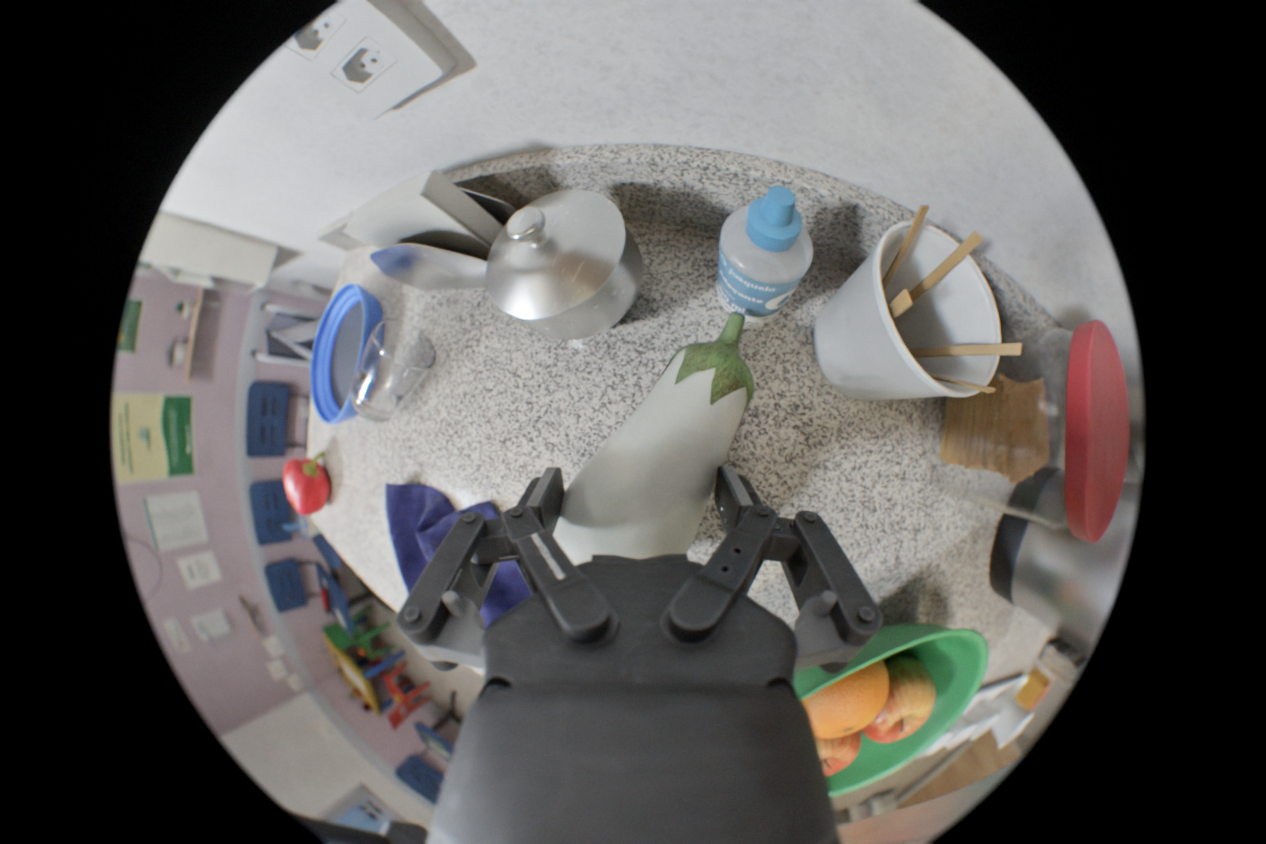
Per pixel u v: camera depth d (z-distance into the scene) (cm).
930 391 8.9
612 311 16.5
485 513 22.6
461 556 8.8
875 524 16.7
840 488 17.4
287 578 100.4
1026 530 9.3
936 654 12.1
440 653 6.2
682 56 6.4
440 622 6.6
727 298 17.0
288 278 54.4
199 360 42.7
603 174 15.1
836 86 5.2
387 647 155.6
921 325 13.0
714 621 6.0
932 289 10.6
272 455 94.9
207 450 53.5
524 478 22.8
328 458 31.7
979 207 5.8
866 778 8.9
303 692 86.4
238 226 14.4
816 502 17.9
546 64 7.4
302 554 120.3
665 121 11.0
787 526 10.6
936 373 11.6
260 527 85.7
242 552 72.4
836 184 10.6
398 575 27.9
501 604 20.8
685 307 19.7
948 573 14.5
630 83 8.6
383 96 6.4
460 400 24.2
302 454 121.3
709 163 12.3
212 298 41.4
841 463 17.4
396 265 18.2
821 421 17.8
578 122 12.0
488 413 23.5
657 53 6.4
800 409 18.1
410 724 127.7
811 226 14.2
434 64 5.4
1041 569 6.3
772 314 17.1
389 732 108.8
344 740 75.1
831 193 10.8
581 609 6.4
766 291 13.5
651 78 8.1
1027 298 7.0
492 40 5.3
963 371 9.2
